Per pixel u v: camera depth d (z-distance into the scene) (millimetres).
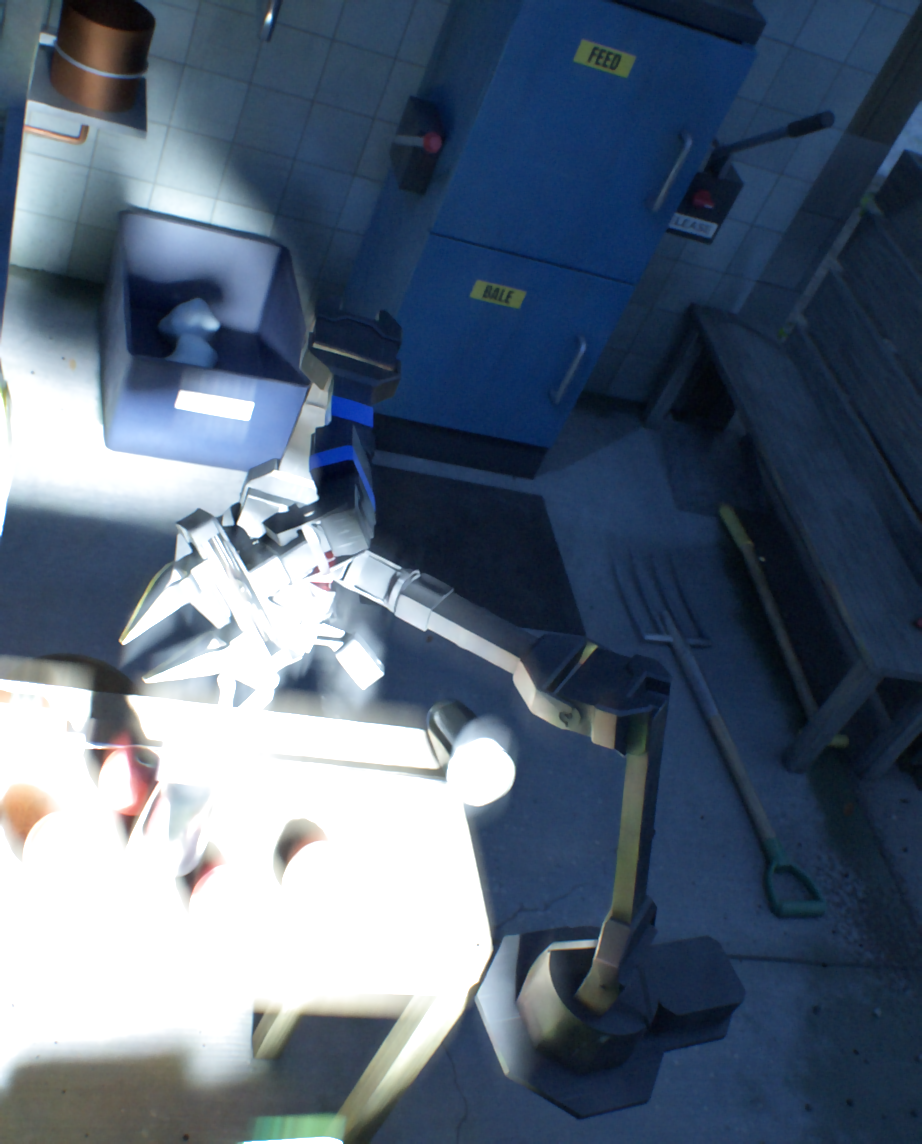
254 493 1678
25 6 1078
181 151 3234
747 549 3520
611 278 3093
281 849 1492
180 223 3270
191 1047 2087
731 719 3103
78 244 3358
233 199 3340
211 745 1559
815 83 3370
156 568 2792
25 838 1389
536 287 3067
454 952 1476
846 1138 2397
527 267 3028
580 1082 1405
